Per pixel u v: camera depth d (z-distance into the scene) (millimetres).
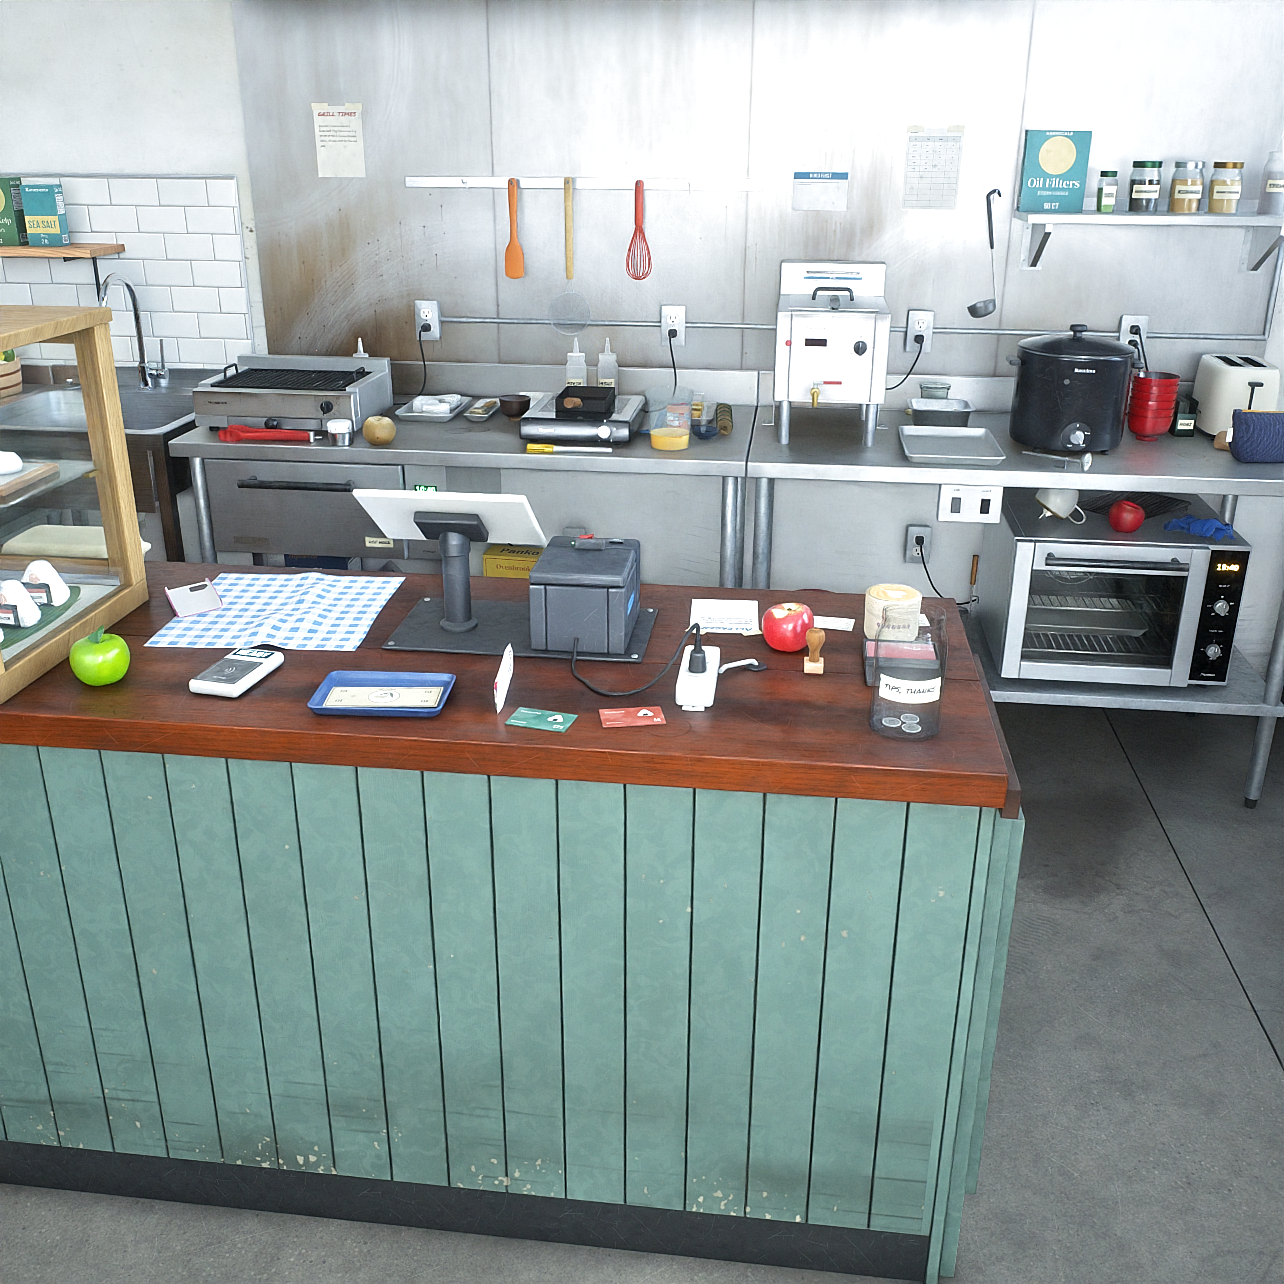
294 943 1869
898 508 3817
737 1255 1992
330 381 3458
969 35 3326
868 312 3137
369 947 1855
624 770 1637
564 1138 1948
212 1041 1958
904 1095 1831
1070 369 3100
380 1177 2018
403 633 1982
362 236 3714
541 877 1772
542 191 3604
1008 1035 2500
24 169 3773
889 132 3435
